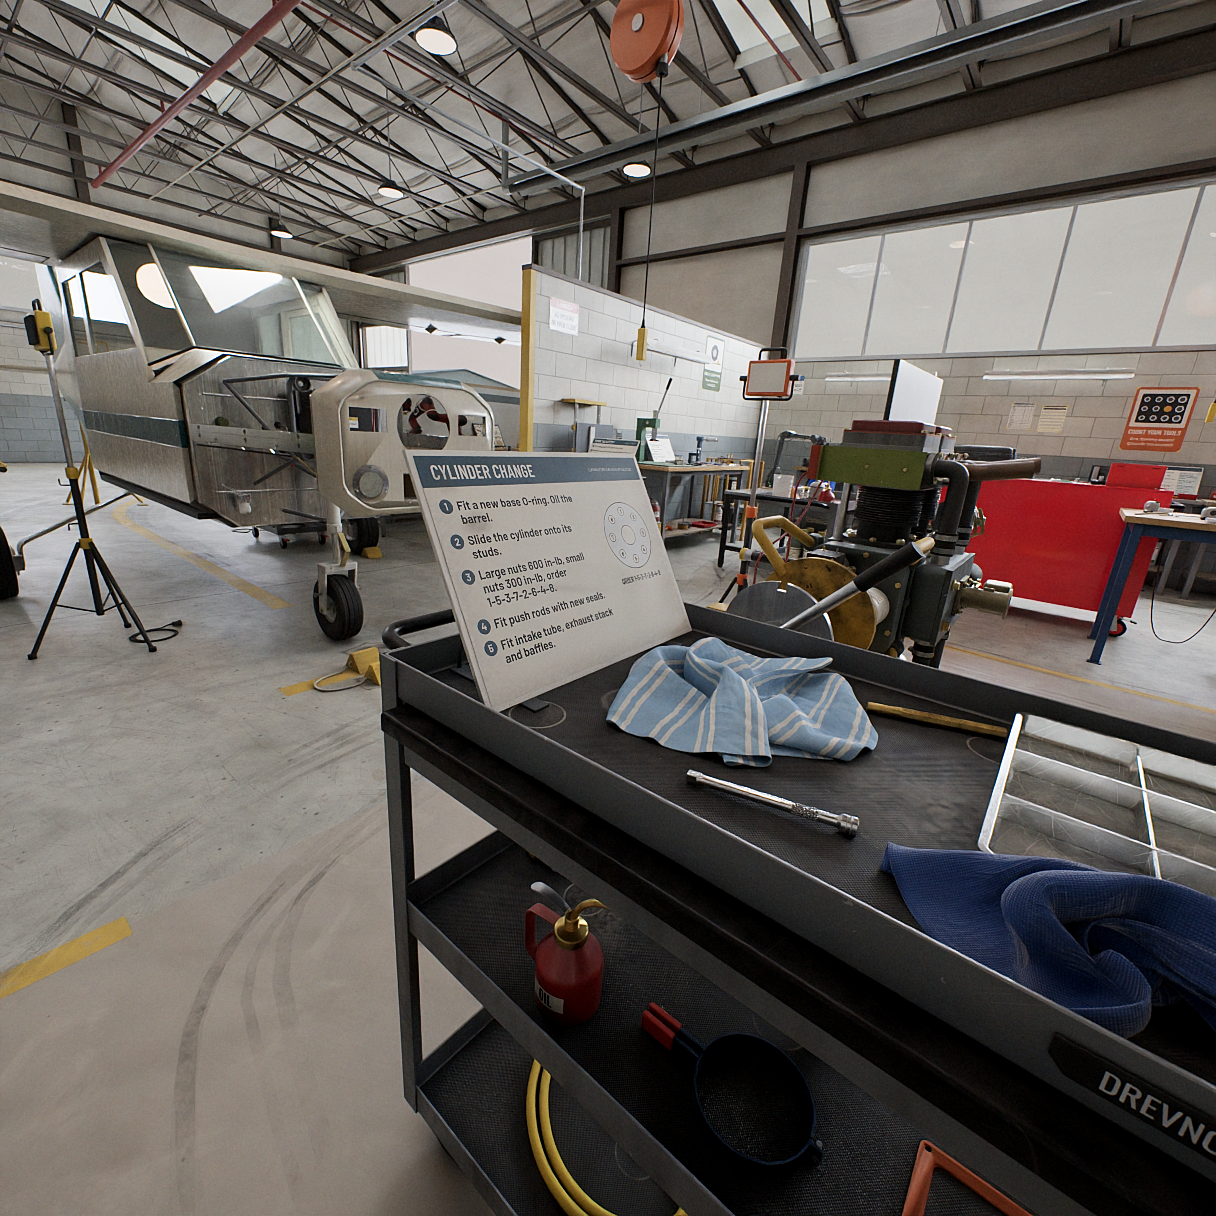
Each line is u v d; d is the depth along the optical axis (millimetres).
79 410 4148
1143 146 5462
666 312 6008
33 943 1288
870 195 6958
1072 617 4488
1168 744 622
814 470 1542
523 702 684
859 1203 535
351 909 1428
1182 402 5503
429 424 7271
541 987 678
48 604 3413
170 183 9946
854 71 5163
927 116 6405
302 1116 1001
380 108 8606
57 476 9075
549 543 770
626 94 7405
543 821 504
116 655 2781
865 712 681
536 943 754
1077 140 5738
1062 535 4084
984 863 421
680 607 951
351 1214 882
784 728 624
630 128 7944
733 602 1140
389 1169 937
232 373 2647
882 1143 583
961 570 1455
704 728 618
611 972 750
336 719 2317
